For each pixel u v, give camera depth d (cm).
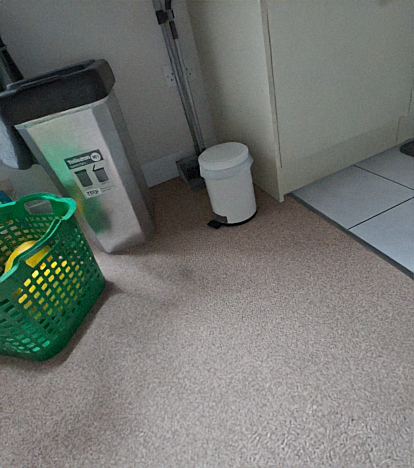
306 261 89.5
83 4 112.1
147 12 120.8
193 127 151.0
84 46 118.4
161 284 95.8
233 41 101.0
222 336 75.6
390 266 81.0
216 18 105.5
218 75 123.3
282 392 61.8
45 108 80.8
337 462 51.0
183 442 58.7
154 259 106.9
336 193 113.7
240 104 115.2
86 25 115.4
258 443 55.7
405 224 92.3
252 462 53.6
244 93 108.6
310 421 56.6
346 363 63.5
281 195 115.9
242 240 104.2
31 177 133.9
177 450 57.8
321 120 105.9
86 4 112.5
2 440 67.1
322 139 110.2
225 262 97.2
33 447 64.4
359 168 124.1
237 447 56.0
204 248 105.4
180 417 62.5
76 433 64.7
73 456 61.1
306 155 111.0
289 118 100.6
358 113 110.7
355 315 71.9
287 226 104.7
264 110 100.2
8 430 68.7
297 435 55.3
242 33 93.9
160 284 95.9
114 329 85.4
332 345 67.3
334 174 124.8
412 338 64.5
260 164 120.1
